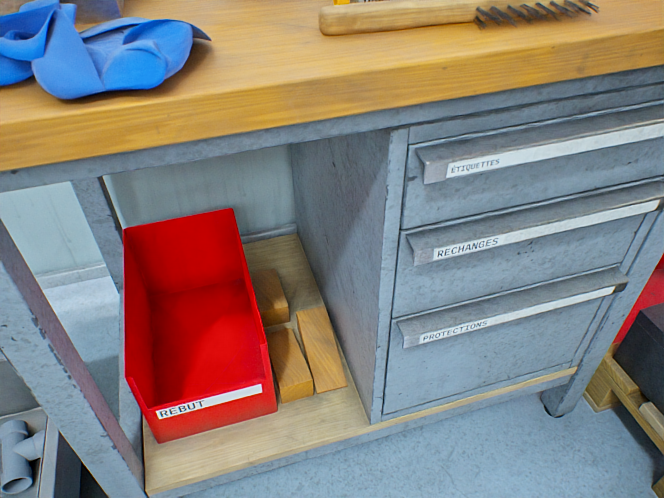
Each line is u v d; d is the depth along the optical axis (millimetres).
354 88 436
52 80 381
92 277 1313
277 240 1266
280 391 915
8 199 1131
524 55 462
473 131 546
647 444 1084
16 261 521
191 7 545
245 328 1066
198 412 860
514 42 464
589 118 576
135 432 929
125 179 1179
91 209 1028
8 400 1035
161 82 389
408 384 853
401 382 843
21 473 932
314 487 1031
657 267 1403
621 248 770
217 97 407
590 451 1075
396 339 758
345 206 756
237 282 1161
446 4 482
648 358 976
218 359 1011
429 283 694
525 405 1154
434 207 603
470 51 451
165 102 398
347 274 836
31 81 423
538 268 743
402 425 946
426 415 941
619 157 637
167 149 462
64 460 911
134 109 395
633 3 532
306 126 487
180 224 1029
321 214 940
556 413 1104
